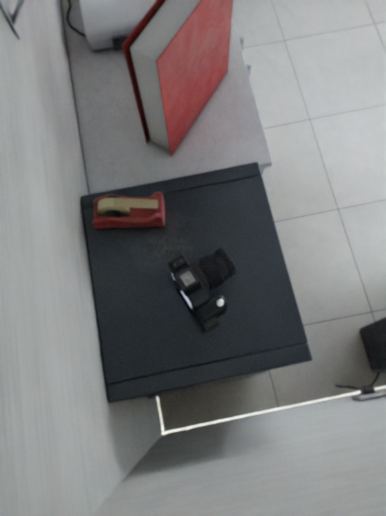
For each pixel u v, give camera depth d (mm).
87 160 1054
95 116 1088
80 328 718
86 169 1047
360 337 1662
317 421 1046
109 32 1088
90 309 815
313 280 1729
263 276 857
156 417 1476
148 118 961
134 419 1052
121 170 1044
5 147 540
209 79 1018
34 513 417
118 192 918
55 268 645
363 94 1963
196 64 904
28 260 539
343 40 2049
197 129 1069
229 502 508
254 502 487
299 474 571
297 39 2058
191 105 997
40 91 775
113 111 1091
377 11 2091
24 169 596
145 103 910
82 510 555
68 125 968
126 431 930
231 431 1197
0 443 379
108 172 1044
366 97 1958
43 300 564
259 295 846
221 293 850
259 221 890
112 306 849
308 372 1631
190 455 925
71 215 816
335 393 1608
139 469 884
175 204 906
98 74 1123
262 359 812
